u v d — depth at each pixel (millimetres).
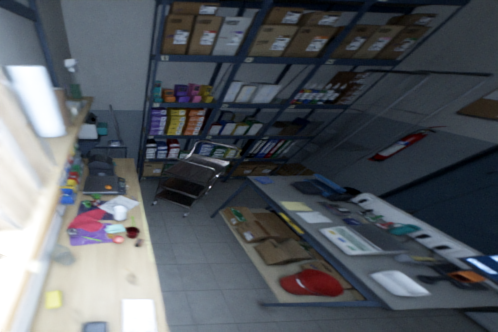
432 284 878
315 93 1830
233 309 1516
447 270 921
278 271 1566
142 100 2130
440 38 1699
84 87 1986
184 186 2109
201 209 2502
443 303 814
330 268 1377
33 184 335
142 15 1507
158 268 1796
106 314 722
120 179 1439
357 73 1740
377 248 946
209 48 1479
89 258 918
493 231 1603
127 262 904
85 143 1698
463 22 1605
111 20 1528
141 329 681
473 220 1692
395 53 1542
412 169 1983
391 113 2120
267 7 1265
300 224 1188
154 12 1483
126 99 2114
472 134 1643
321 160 2860
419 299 826
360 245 987
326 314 1499
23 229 304
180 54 1505
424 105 1893
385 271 876
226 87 1732
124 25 1558
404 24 1415
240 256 1922
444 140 1784
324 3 1450
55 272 856
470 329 1434
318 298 1395
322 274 1320
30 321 671
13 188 269
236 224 1945
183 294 1604
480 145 1609
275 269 1580
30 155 335
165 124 2263
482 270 846
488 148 1572
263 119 2398
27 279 389
